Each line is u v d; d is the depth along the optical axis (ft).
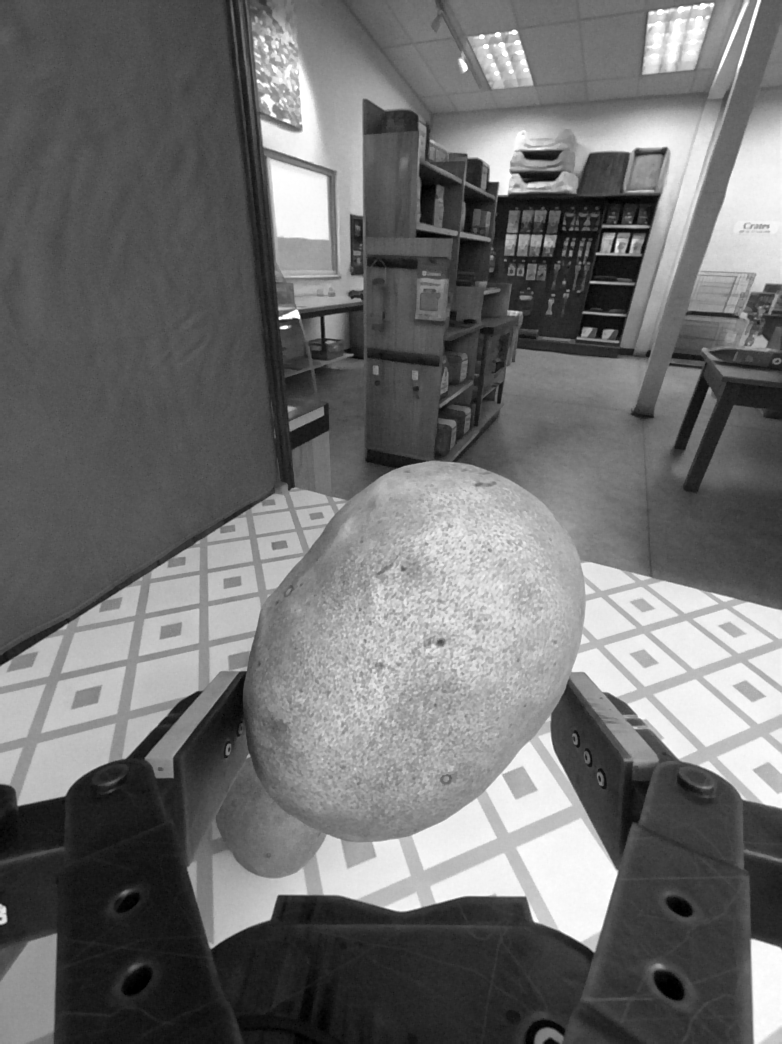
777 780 1.321
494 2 14.377
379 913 0.175
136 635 1.729
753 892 0.215
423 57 17.661
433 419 8.845
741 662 1.715
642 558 7.055
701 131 18.598
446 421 9.445
